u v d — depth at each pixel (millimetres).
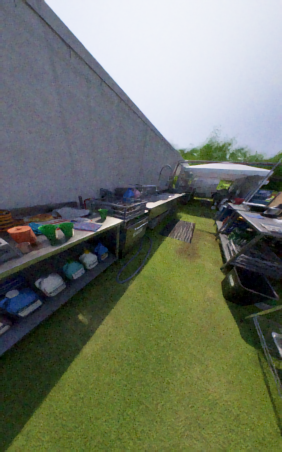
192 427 550
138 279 1324
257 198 4657
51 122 878
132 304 1057
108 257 1392
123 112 1361
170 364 733
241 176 6945
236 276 1127
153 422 553
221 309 1090
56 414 549
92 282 1232
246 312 1085
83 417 548
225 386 672
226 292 1181
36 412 549
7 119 708
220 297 1206
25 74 689
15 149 789
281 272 1305
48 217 879
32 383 622
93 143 1222
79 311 964
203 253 1946
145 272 1433
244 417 586
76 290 967
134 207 1254
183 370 714
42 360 700
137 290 1193
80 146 1131
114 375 672
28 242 541
